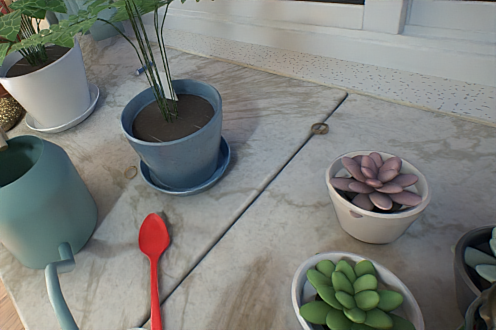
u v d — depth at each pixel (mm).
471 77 416
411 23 470
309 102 480
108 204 440
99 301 342
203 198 404
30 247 362
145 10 371
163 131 393
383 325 207
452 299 262
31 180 339
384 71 480
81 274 372
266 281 311
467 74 417
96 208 432
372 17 475
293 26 571
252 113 497
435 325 253
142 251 365
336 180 304
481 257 231
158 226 382
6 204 333
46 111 582
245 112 503
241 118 495
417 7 454
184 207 402
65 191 362
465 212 308
